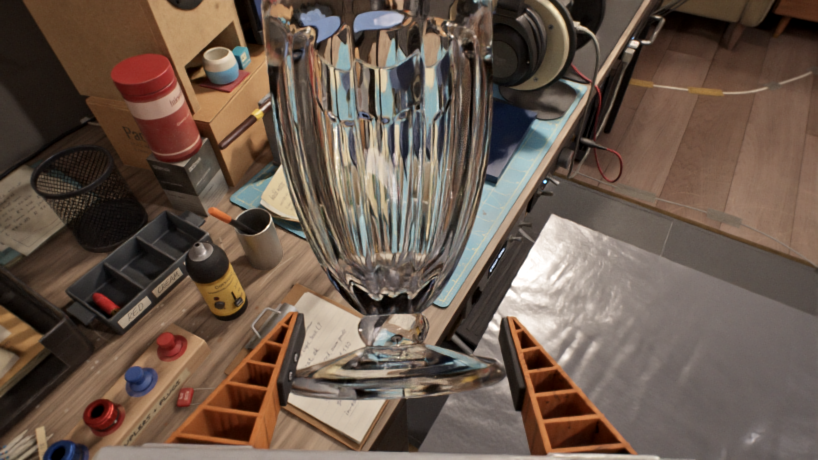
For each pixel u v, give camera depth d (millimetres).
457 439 376
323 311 511
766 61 2136
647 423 380
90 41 538
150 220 610
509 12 555
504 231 582
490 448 371
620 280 467
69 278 555
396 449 780
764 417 380
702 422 379
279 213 590
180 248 575
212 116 573
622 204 1608
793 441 368
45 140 725
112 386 445
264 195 586
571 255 488
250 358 148
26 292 492
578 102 740
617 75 1518
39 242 578
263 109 581
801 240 1489
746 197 1612
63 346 454
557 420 129
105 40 530
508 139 669
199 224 565
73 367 475
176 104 510
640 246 1492
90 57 556
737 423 378
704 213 1571
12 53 647
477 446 372
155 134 518
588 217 1574
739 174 1683
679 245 1490
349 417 436
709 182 1662
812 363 408
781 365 407
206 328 507
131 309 500
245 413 130
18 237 585
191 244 579
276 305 523
